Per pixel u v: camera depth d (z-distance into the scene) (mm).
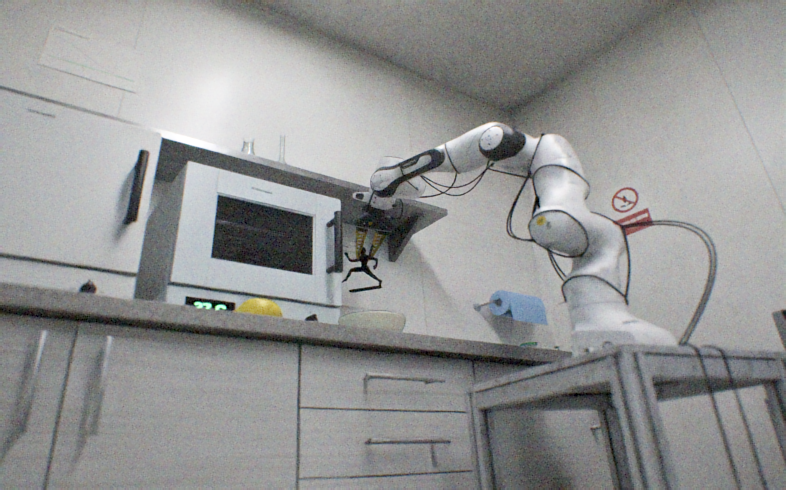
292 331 1068
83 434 832
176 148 1601
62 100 1689
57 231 1056
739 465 1812
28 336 845
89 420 844
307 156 2171
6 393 797
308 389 1079
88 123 1184
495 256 2570
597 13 2506
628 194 2417
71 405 839
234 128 2025
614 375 794
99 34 1862
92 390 865
